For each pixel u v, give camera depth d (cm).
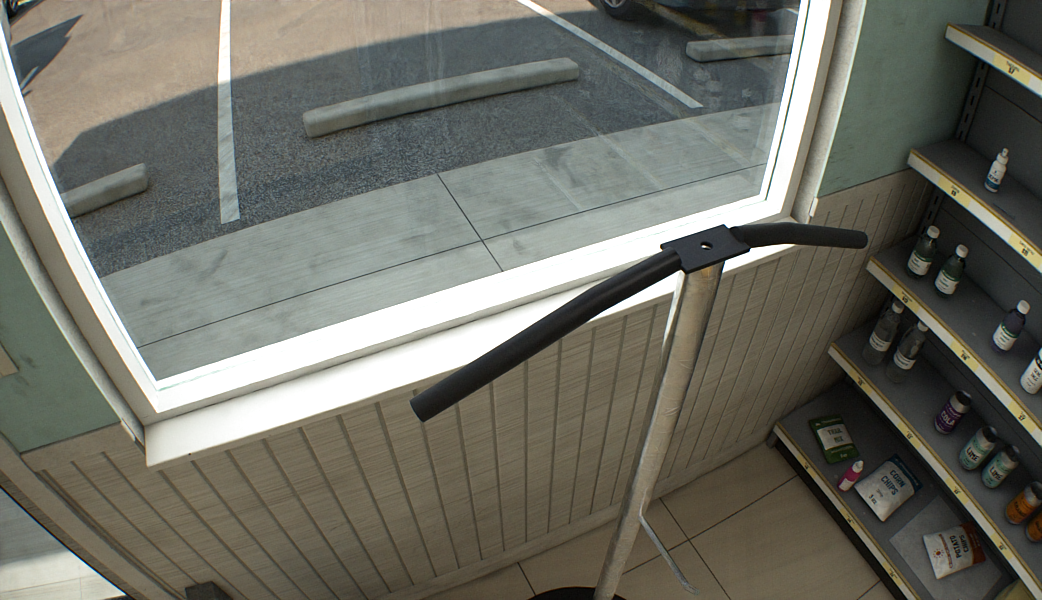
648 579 151.0
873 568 144.7
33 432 62.7
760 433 177.8
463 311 95.2
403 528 118.9
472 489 120.0
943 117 116.8
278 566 109.3
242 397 83.5
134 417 75.3
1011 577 122.3
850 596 141.0
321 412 82.4
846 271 137.0
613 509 160.6
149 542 87.6
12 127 45.9
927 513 143.8
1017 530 105.3
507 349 39.2
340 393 85.0
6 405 58.1
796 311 136.4
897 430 165.6
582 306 39.5
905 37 92.6
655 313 108.9
